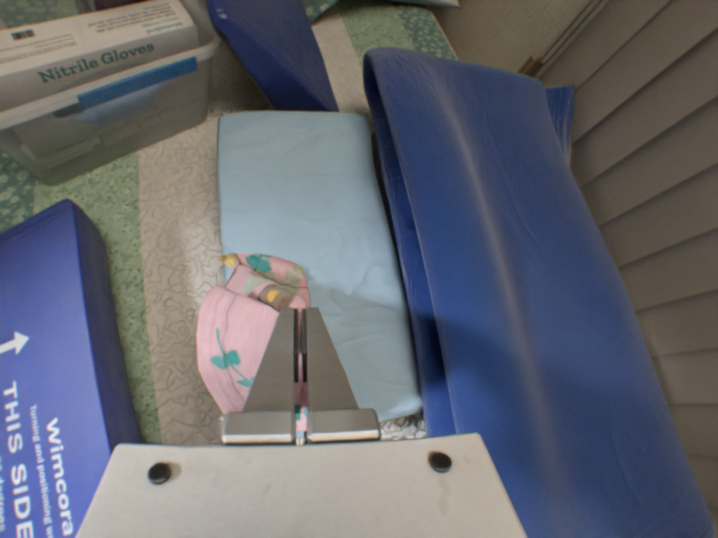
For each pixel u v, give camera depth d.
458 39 0.904
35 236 0.338
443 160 0.355
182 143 0.522
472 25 0.844
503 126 0.475
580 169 0.590
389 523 0.081
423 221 0.340
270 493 0.086
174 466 0.089
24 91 0.330
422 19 0.788
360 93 0.649
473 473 0.093
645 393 0.387
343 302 0.403
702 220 0.425
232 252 0.394
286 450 0.097
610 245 0.560
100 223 0.449
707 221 0.419
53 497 0.273
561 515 0.302
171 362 0.416
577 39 0.557
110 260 0.437
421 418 0.469
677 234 0.457
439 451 0.100
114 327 0.371
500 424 0.305
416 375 0.393
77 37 0.342
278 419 0.113
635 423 0.369
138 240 0.455
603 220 0.565
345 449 0.099
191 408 0.404
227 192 0.411
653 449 0.362
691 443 0.466
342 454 0.098
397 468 0.094
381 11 0.768
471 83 0.488
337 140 0.454
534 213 0.437
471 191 0.356
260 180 0.421
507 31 0.747
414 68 0.414
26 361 0.307
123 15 0.369
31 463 0.283
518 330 0.347
